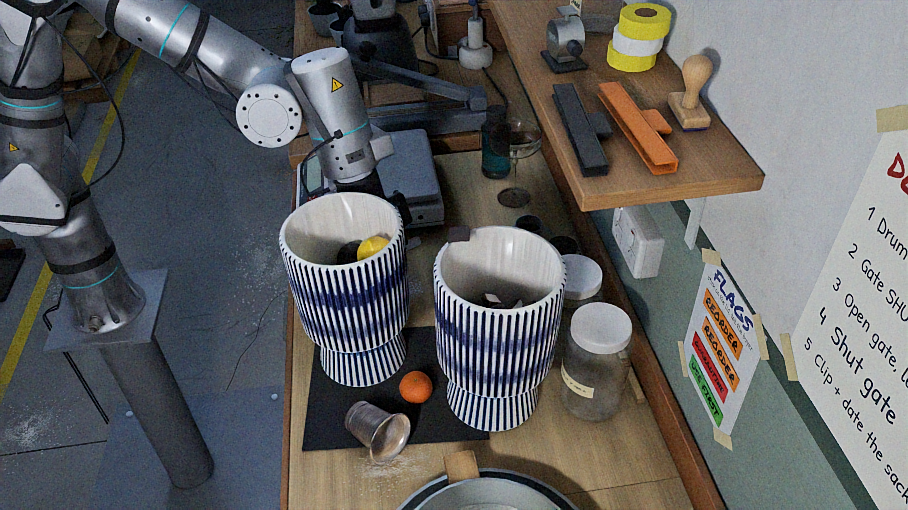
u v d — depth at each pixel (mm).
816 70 631
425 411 1130
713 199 861
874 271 586
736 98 777
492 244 1045
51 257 1415
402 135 1562
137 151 3302
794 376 726
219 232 2842
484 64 1921
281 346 2384
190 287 2613
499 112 1491
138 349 1630
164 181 3116
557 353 1211
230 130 3408
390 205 1071
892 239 560
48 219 1271
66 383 2301
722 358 882
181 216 2927
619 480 1031
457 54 1991
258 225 2865
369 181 1177
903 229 547
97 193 3068
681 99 815
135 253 2766
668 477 1032
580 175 743
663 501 1005
